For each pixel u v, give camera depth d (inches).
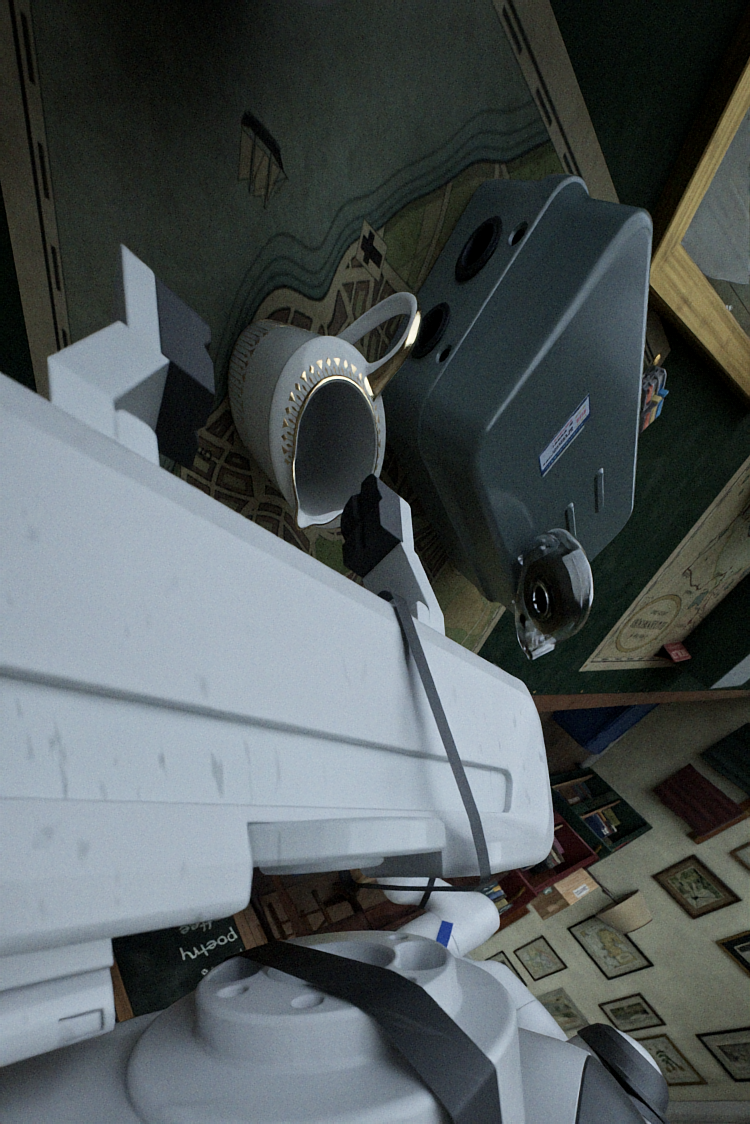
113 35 5.60
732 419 17.38
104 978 2.22
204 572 2.23
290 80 6.49
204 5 5.73
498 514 9.98
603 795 128.16
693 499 20.49
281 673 2.57
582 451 9.74
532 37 7.29
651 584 25.23
